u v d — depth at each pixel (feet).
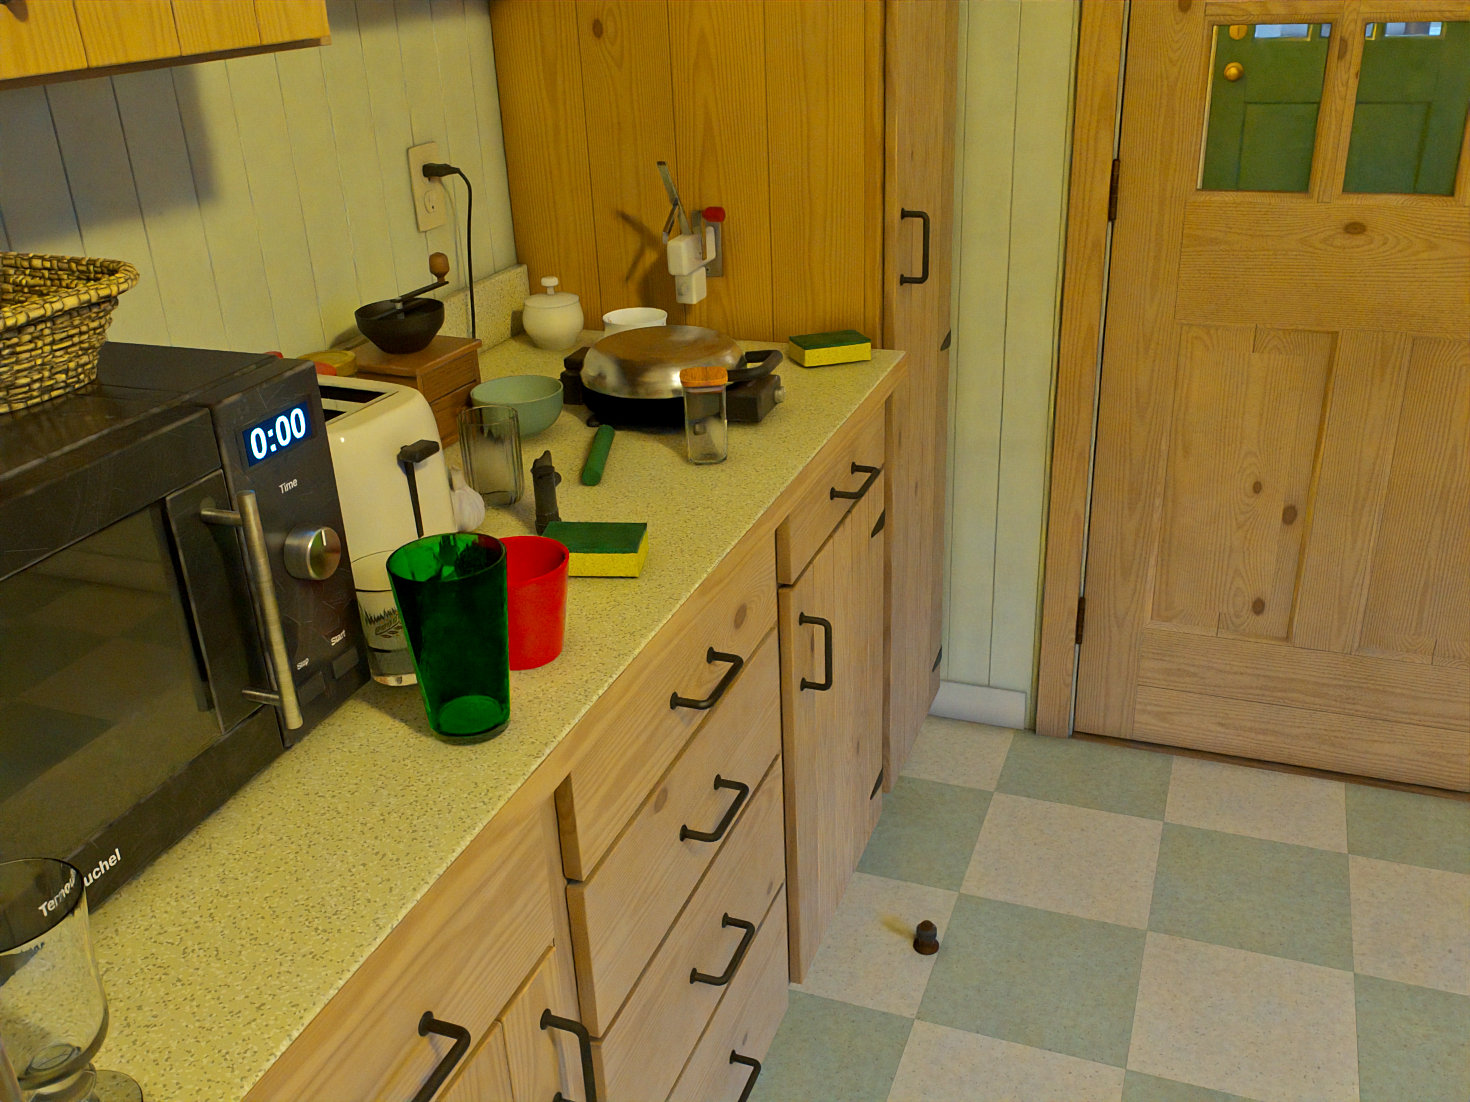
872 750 7.078
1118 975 6.757
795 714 5.657
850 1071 6.258
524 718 3.505
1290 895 7.253
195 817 3.039
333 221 5.563
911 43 6.133
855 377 6.046
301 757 3.377
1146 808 8.008
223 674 3.070
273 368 3.185
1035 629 8.536
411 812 3.144
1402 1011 6.461
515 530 4.626
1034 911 7.218
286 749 3.414
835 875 6.642
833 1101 6.102
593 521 4.671
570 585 4.215
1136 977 6.739
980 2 7.116
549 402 5.336
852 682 6.511
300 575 3.234
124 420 2.853
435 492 4.059
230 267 5.035
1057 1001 6.611
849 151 6.110
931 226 6.930
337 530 3.402
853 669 6.493
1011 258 7.616
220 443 2.982
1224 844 7.672
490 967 3.379
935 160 6.841
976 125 7.383
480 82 6.461
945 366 7.662
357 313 5.354
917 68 6.287
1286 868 7.458
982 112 7.344
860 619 6.506
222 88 4.889
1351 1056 6.221
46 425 2.841
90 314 2.996
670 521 4.644
